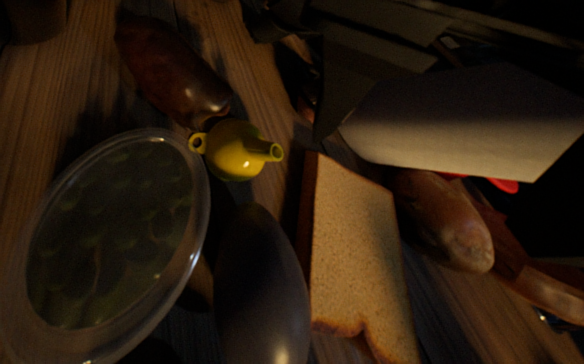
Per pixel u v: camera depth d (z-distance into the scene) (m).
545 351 0.214
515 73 0.188
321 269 0.156
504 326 0.211
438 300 0.198
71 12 0.215
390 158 0.241
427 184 0.239
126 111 0.180
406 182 0.246
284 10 0.244
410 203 0.228
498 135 0.176
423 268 0.211
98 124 0.165
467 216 0.215
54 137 0.149
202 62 0.184
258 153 0.163
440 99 0.213
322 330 0.136
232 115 0.224
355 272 0.165
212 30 0.294
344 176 0.216
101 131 0.163
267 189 0.192
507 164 0.175
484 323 0.204
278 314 0.108
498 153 0.176
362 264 0.171
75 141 0.152
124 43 0.179
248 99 0.246
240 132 0.186
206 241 0.150
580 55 0.052
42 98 0.160
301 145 0.239
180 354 0.115
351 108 0.070
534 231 0.068
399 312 0.161
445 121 0.202
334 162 0.222
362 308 0.153
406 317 0.161
